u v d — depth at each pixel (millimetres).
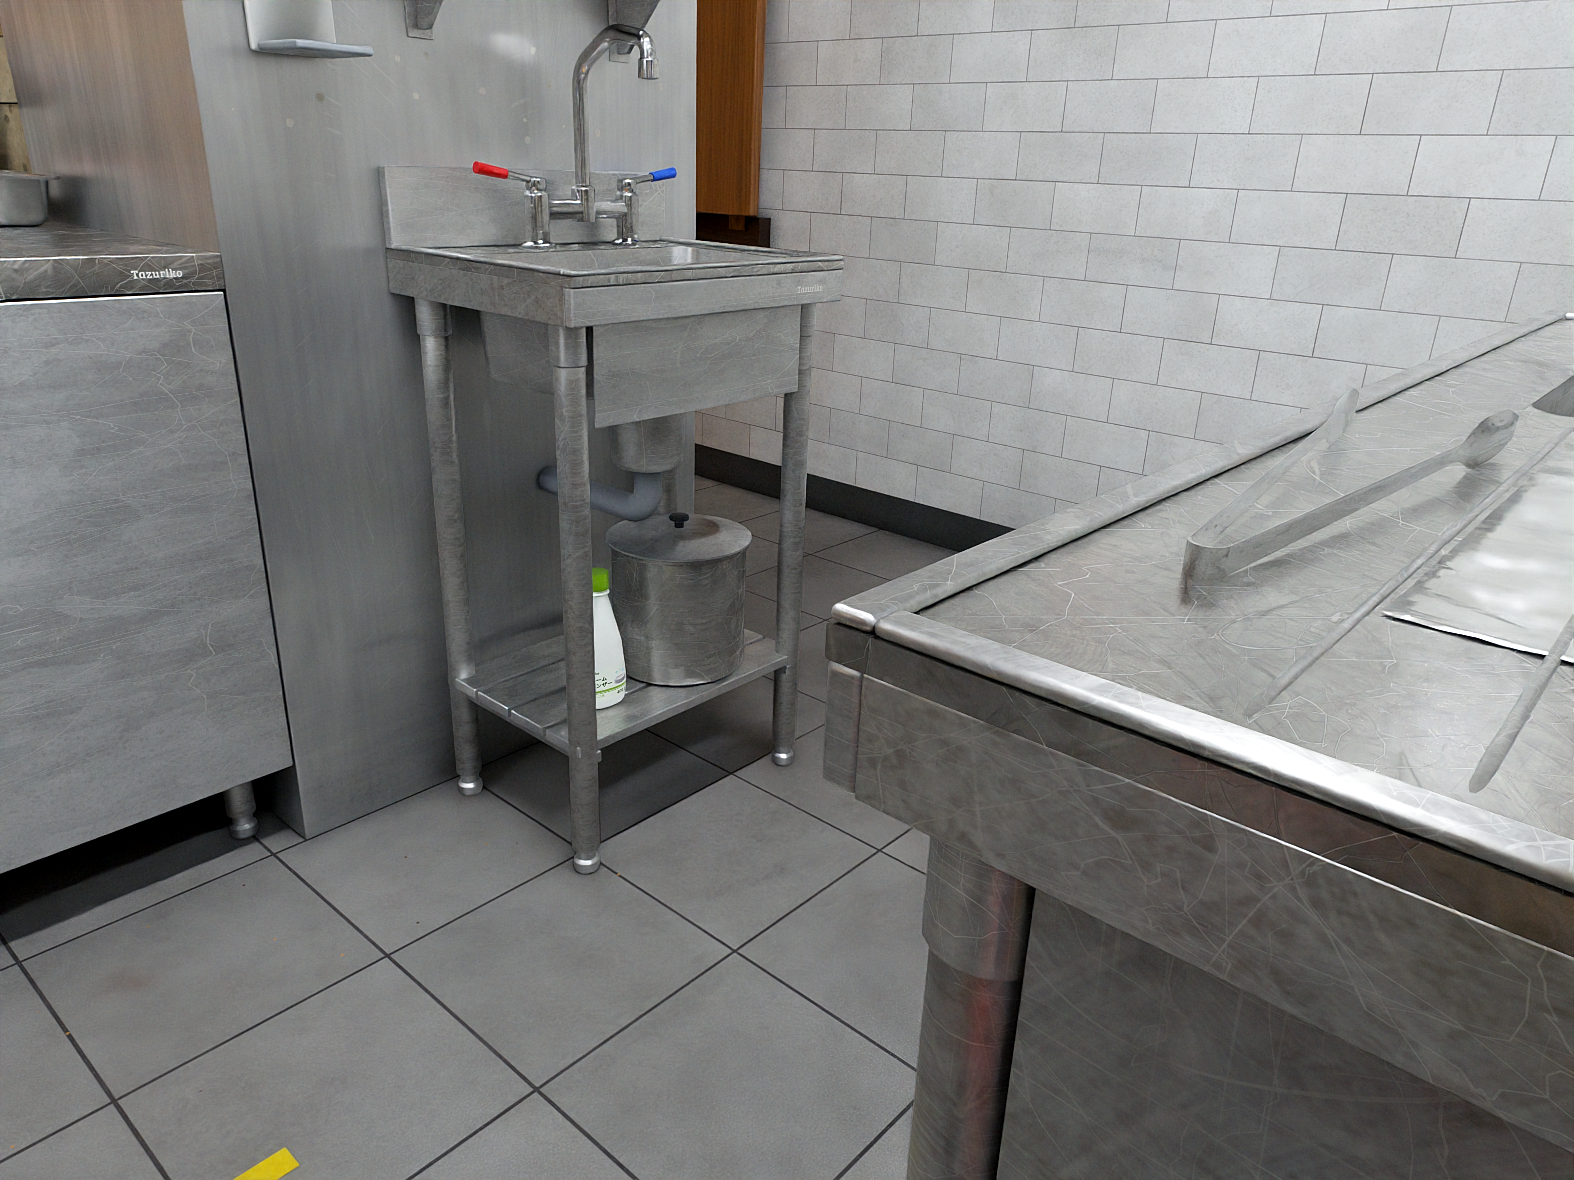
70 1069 1173
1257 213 2158
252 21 1229
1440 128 1930
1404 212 1995
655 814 1654
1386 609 347
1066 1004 318
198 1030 1227
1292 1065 275
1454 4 1876
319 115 1316
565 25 1528
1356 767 243
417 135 1411
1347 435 585
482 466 1615
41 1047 1200
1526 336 987
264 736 1473
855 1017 1277
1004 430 2652
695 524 1636
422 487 1550
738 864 1544
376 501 1503
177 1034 1221
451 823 1614
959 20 2471
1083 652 310
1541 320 1053
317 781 1551
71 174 1518
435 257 1347
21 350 1157
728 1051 1222
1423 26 1911
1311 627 334
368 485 1488
